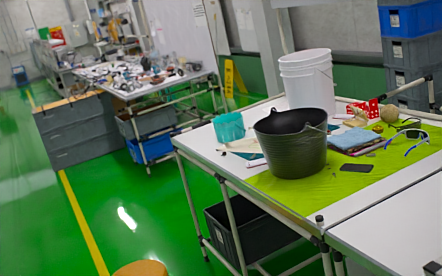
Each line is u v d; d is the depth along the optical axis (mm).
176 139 2824
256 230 2734
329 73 2504
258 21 5784
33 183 5690
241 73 7638
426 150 1883
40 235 4225
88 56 17292
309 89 2483
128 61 7670
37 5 16177
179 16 5394
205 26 4809
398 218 1474
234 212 3096
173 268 3210
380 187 1688
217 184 4376
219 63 8317
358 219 1523
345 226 1502
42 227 4382
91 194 4890
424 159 1815
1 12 15729
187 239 3540
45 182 5618
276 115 2103
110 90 5345
